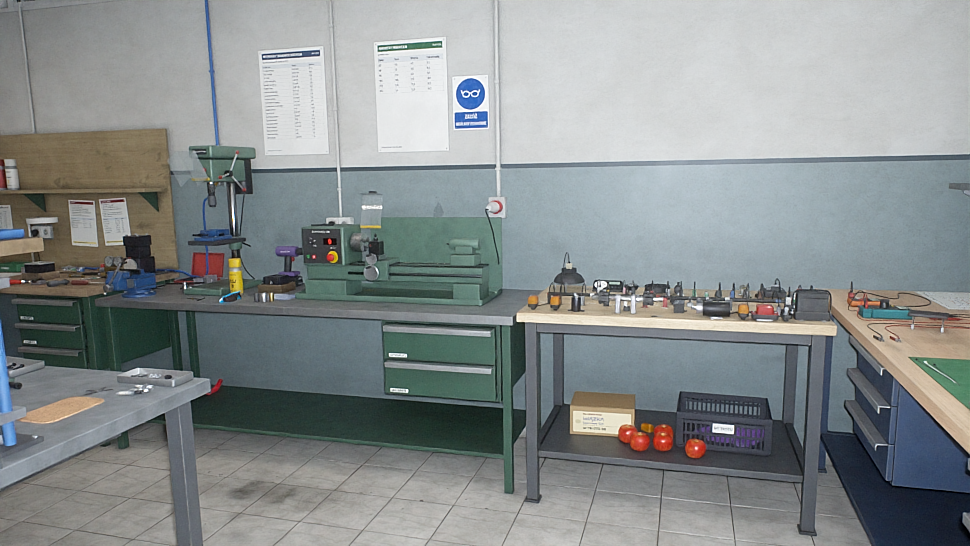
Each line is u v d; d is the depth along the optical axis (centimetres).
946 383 181.8
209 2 397.2
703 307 276.8
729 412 326.4
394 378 322.9
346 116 384.6
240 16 393.2
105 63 423.4
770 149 327.1
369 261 341.5
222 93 404.1
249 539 281.2
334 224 364.5
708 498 309.4
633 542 273.9
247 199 410.5
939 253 314.3
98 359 374.9
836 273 327.5
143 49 414.3
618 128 345.0
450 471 342.0
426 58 366.4
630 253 352.9
